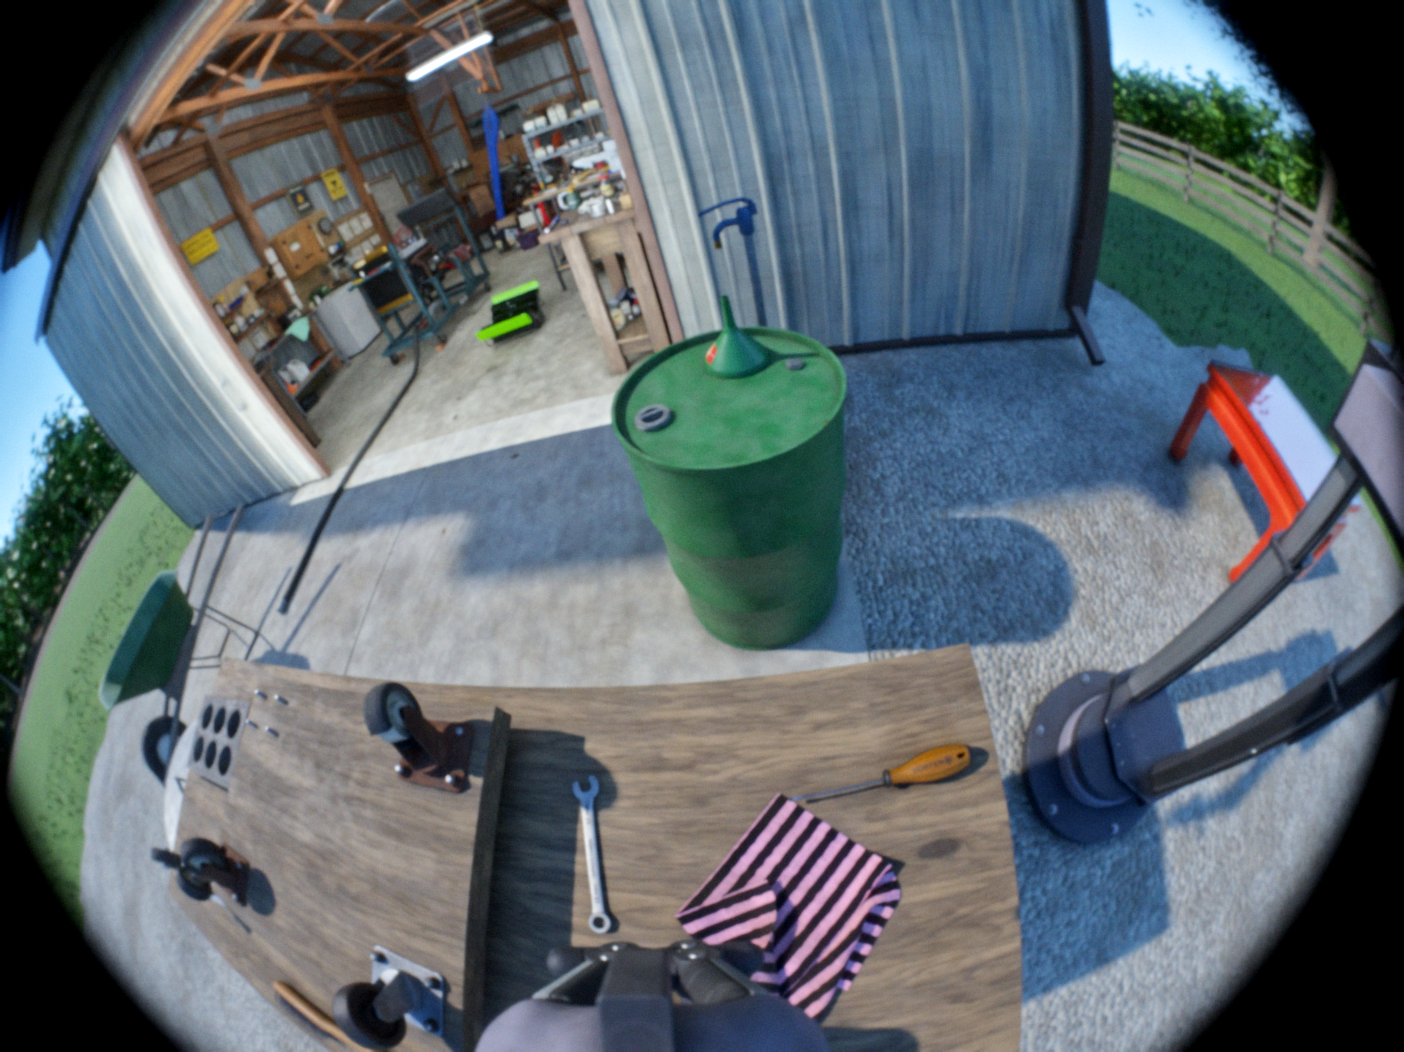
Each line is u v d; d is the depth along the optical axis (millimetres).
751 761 429
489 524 1890
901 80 1101
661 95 1241
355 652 1587
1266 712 281
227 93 1591
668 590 1473
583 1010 68
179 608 1331
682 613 1406
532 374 2714
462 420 2576
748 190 1546
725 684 493
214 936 261
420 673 1459
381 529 2086
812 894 323
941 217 1533
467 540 1859
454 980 248
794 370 891
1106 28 574
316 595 1890
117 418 1972
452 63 5009
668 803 417
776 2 936
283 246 3382
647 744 466
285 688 525
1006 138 1187
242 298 3048
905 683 440
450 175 6779
